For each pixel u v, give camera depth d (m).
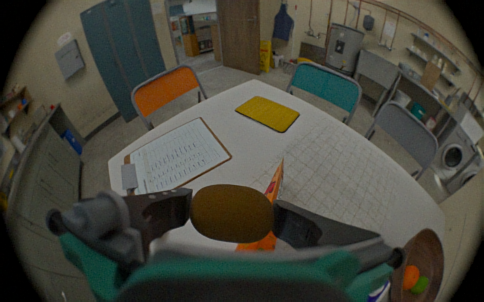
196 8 5.713
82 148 1.519
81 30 0.647
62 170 0.782
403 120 0.510
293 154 0.391
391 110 0.553
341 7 1.304
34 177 0.333
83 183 1.125
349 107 0.687
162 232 0.077
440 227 0.165
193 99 2.008
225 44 2.412
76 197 0.870
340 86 0.693
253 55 2.204
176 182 0.346
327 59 1.823
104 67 1.085
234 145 0.422
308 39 2.199
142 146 0.431
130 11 0.854
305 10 1.783
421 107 1.105
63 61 0.645
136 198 0.067
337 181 0.330
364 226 0.251
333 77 0.702
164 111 1.870
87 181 1.148
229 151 0.409
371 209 0.269
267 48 2.269
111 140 1.575
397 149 1.324
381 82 1.327
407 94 1.337
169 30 1.663
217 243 0.262
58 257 0.273
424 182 0.968
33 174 0.328
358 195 0.299
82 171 1.239
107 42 0.918
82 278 0.366
